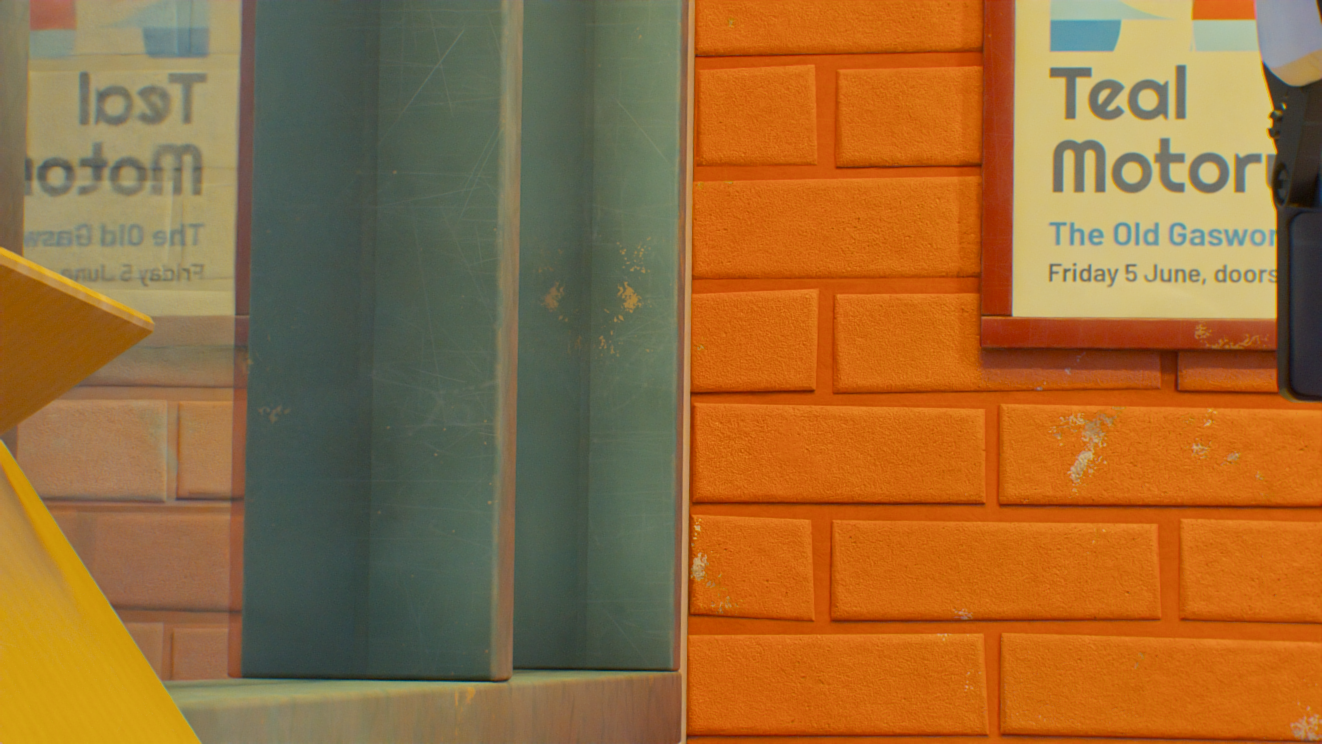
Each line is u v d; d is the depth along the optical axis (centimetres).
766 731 216.2
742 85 220.0
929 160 218.0
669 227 204.8
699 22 220.5
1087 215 215.9
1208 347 213.3
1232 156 215.2
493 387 137.1
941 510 216.4
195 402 222.3
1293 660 212.8
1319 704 212.4
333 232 138.3
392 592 136.8
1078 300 215.5
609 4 206.3
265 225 138.7
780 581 216.9
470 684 130.3
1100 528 214.8
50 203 224.6
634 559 203.3
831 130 219.3
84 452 222.8
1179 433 214.6
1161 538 214.7
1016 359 216.4
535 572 203.9
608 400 204.3
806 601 216.6
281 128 139.0
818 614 216.8
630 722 180.3
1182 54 216.1
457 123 138.1
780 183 219.2
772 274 218.7
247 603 137.5
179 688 107.6
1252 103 215.3
